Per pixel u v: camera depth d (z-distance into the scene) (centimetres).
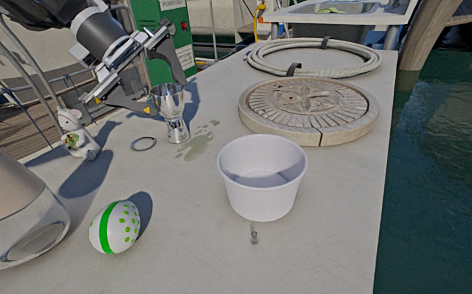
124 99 34.5
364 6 114.7
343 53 76.2
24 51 167.7
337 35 96.5
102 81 33.8
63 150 39.8
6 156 20.7
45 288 21.9
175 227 26.1
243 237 24.7
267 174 31.1
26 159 180.1
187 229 25.8
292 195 24.9
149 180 32.5
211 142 39.2
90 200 30.1
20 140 203.1
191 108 50.0
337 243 23.6
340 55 74.6
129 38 34.5
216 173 32.9
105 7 33.3
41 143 197.7
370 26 267.3
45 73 266.6
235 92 55.6
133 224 23.1
